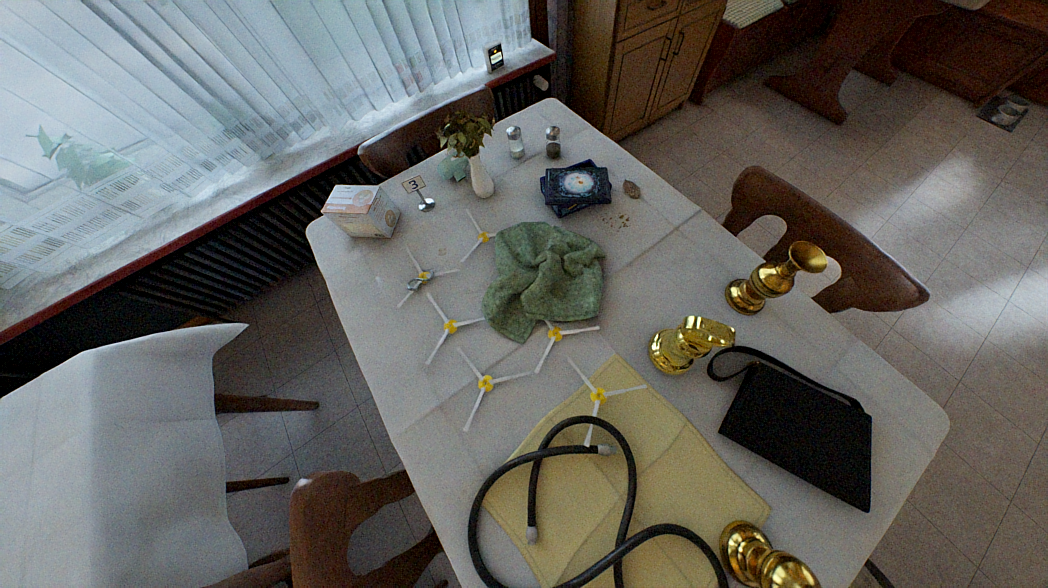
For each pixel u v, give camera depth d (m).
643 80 1.490
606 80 1.355
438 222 0.697
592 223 0.677
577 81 1.514
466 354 0.556
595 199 0.630
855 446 0.437
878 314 1.308
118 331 1.192
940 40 1.912
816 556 0.402
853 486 0.419
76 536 0.442
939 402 1.134
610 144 0.793
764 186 0.655
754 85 2.109
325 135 1.108
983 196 1.588
